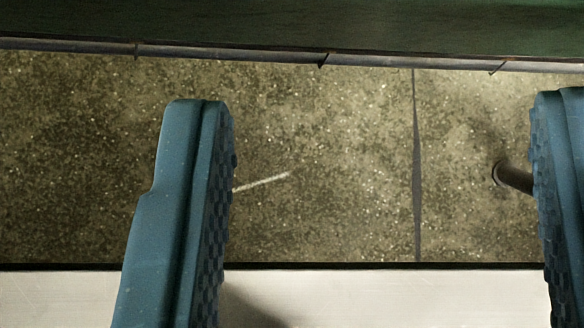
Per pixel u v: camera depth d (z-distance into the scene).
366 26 0.771
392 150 1.224
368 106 1.216
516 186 1.156
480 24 0.752
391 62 0.985
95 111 1.145
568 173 0.142
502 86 1.254
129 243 0.142
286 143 1.194
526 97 1.262
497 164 1.248
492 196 1.253
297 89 1.197
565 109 0.150
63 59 1.137
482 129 1.249
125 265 0.139
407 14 0.708
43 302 0.362
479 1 0.651
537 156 0.155
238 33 0.825
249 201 1.185
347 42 0.870
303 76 1.198
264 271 0.380
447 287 0.396
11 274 0.359
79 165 1.141
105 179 1.148
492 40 0.843
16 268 0.381
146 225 0.143
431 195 1.235
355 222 1.214
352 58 0.974
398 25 0.763
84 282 0.365
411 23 0.751
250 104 1.184
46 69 1.133
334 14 0.714
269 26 0.781
